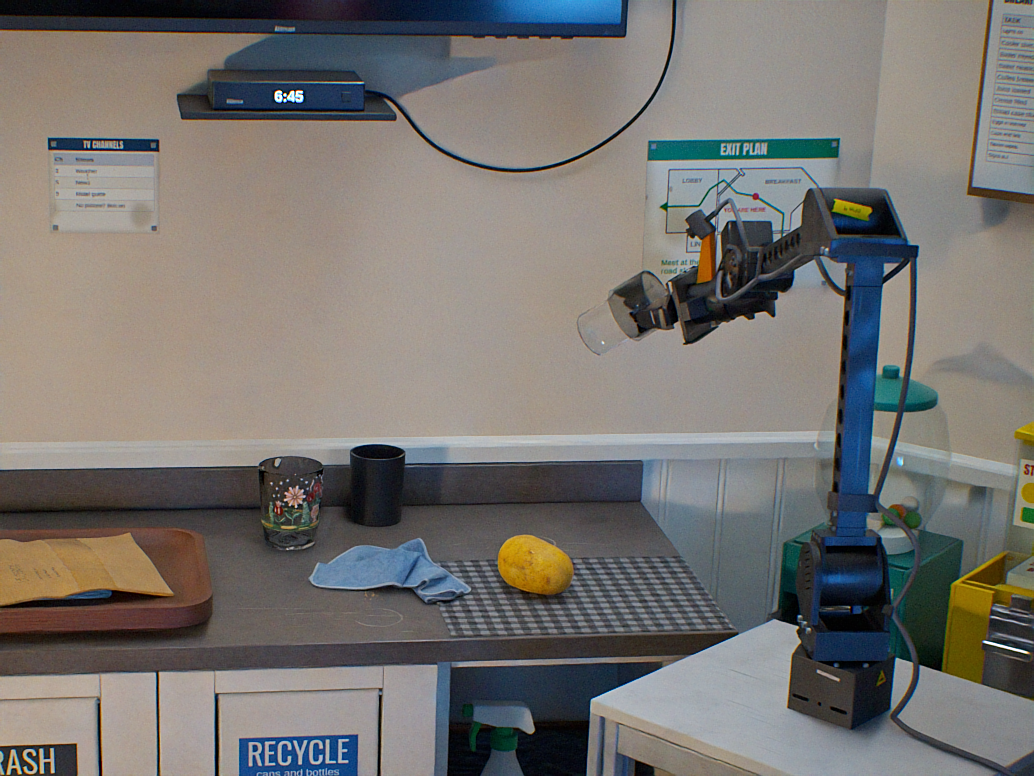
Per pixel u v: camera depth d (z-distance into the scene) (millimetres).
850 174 3126
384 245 3068
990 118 2971
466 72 3005
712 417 3218
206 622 2714
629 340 3162
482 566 2933
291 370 3108
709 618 2769
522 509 3173
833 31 3055
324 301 3082
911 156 3086
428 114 3016
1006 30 2930
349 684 2713
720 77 3055
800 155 3104
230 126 2985
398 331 3111
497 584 2868
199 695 2691
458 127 3028
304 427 3138
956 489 3163
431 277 3092
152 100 2960
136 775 2714
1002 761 2333
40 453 3083
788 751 2344
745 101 3071
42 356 3053
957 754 2343
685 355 3181
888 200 2393
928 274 3114
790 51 3056
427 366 3133
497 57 3004
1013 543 3130
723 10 3025
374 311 3097
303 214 3038
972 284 3077
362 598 2808
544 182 3069
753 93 3069
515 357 3147
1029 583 2873
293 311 3081
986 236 3047
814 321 3191
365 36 2970
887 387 2940
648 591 2857
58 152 2962
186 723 2701
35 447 3090
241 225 3031
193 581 2757
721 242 2913
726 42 3040
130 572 2753
